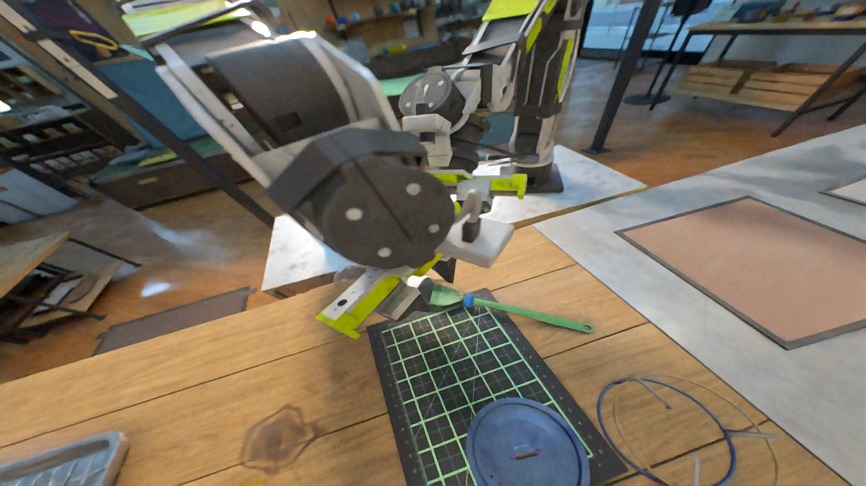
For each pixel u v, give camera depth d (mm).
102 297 1708
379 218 110
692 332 280
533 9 293
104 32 2440
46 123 3531
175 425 296
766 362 250
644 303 313
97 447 287
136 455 279
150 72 2453
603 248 384
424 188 113
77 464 279
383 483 230
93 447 286
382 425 263
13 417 336
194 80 104
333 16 2802
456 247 143
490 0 5012
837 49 2235
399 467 237
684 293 314
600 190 583
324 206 99
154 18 174
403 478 231
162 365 357
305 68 117
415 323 339
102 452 284
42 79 4105
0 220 2939
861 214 356
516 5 304
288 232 660
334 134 94
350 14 2828
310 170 96
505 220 559
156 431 294
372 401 281
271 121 121
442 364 295
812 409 221
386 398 279
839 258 313
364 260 117
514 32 302
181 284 1676
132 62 2388
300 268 551
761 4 1775
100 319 1551
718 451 212
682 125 2156
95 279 1683
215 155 2415
